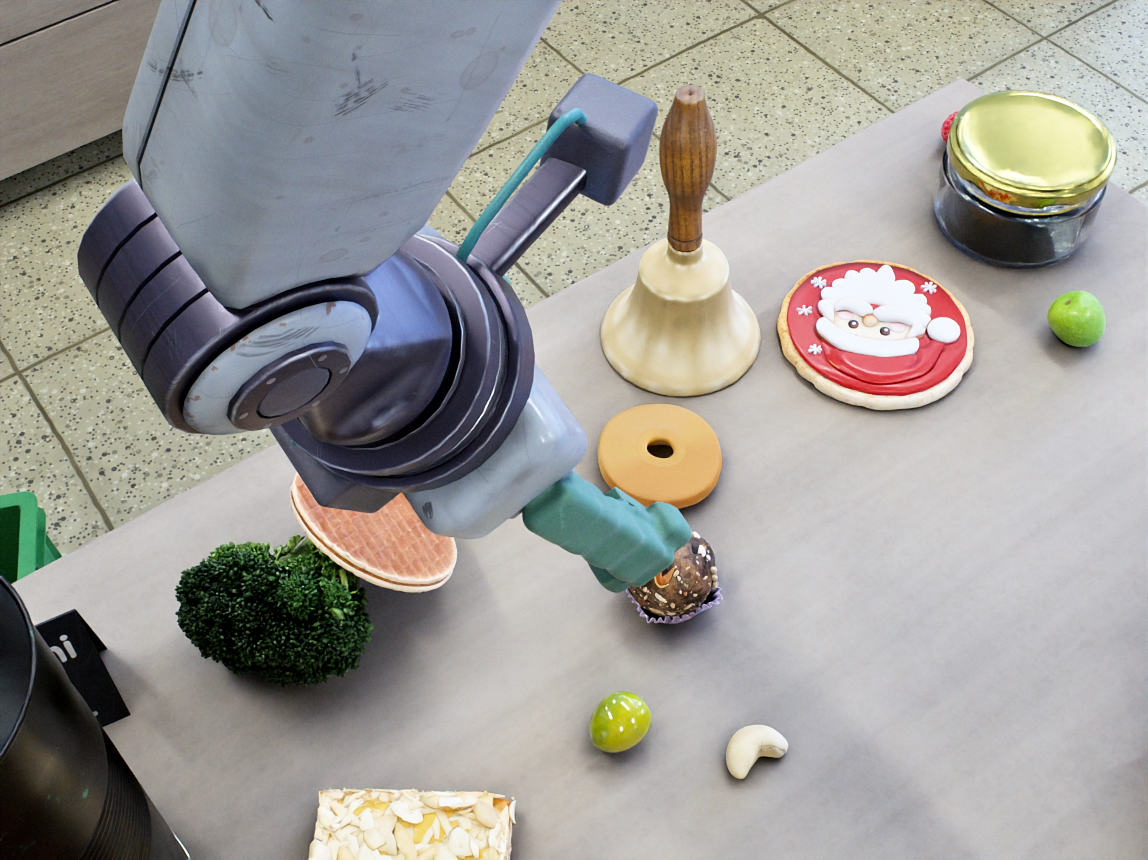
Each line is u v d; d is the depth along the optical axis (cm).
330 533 56.5
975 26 209.8
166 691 60.1
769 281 74.4
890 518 64.8
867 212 77.5
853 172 79.5
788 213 77.6
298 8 20.0
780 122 197.2
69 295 179.6
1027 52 205.7
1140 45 206.0
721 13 213.4
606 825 55.9
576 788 56.9
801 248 75.8
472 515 37.1
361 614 56.7
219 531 65.2
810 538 64.2
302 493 57.7
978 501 65.2
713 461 65.4
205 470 161.5
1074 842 55.0
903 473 66.3
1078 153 71.6
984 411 68.5
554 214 37.4
